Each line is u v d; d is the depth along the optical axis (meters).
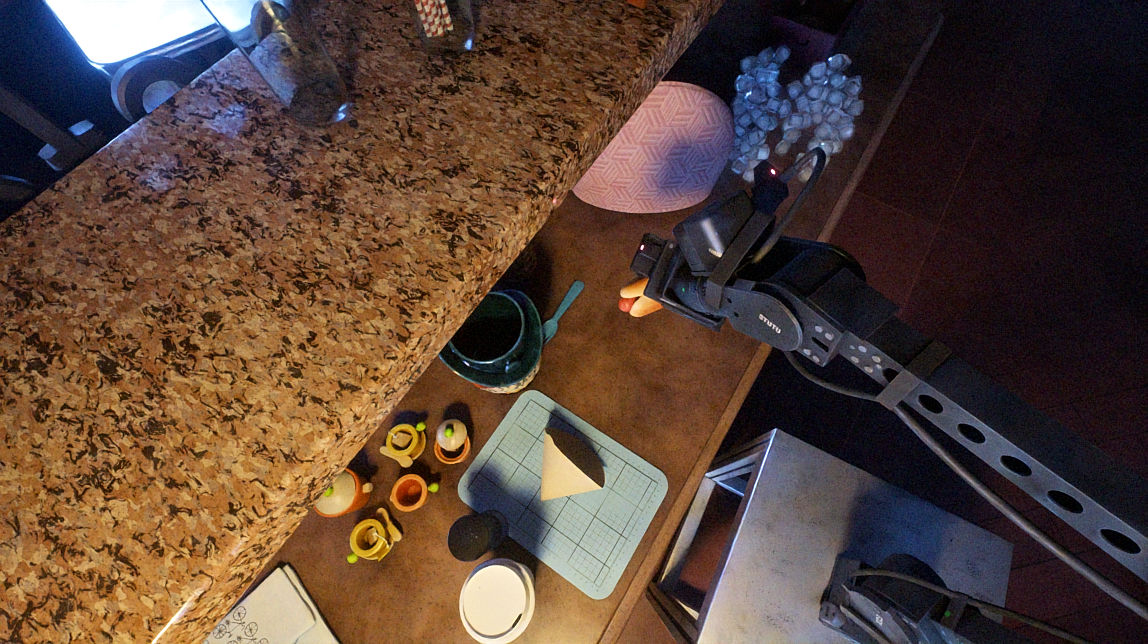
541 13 0.457
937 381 0.304
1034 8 2.110
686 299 0.500
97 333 0.330
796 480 0.743
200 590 0.267
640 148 0.834
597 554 0.721
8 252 0.359
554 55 0.433
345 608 0.702
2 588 0.267
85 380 0.316
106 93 1.976
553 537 0.732
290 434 0.299
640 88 0.444
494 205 0.367
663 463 0.776
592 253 0.940
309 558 0.731
